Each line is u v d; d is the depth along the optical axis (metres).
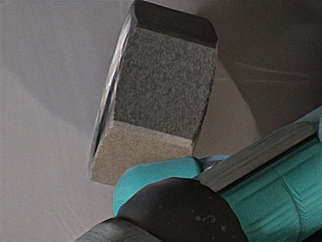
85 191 0.282
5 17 0.285
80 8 0.290
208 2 0.299
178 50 0.238
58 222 0.279
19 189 0.278
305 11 0.306
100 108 0.283
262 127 0.297
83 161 0.283
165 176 0.171
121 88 0.233
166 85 0.236
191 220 0.115
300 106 0.301
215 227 0.116
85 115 0.286
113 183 0.254
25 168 0.280
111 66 0.283
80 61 0.288
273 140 0.128
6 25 0.285
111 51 0.290
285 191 0.123
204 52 0.239
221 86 0.296
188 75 0.237
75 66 0.287
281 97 0.300
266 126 0.297
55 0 0.289
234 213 0.119
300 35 0.304
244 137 0.295
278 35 0.303
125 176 0.174
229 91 0.296
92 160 0.251
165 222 0.115
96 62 0.289
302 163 0.126
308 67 0.303
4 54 0.283
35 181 0.280
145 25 0.238
